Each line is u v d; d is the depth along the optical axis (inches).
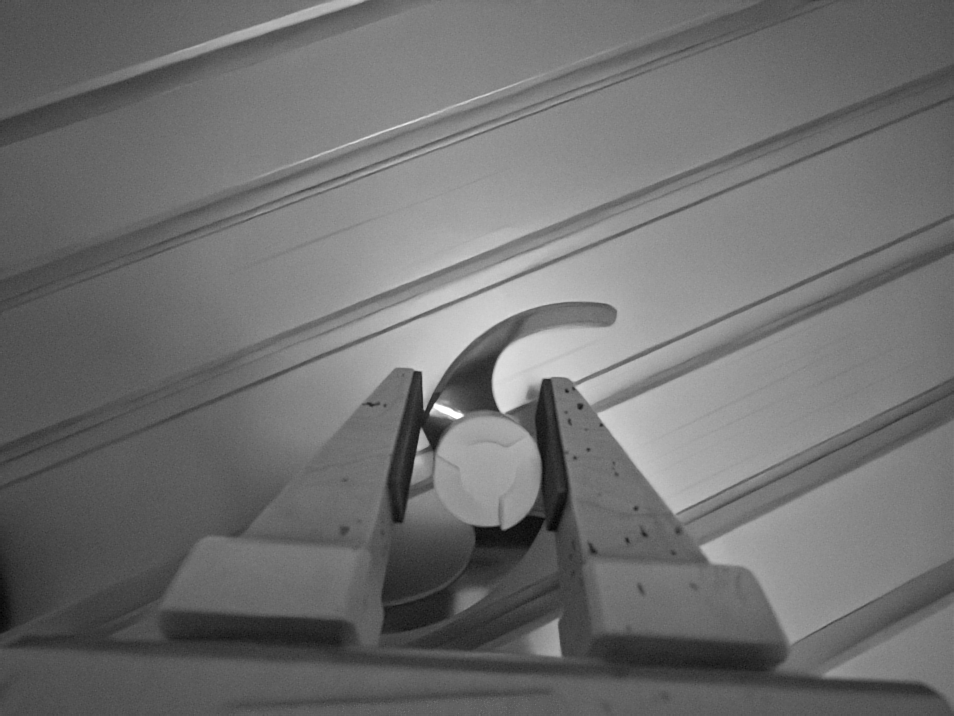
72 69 4.61
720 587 2.29
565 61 4.97
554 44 4.98
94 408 4.26
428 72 4.85
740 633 2.11
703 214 4.86
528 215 4.74
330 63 4.79
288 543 2.39
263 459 4.30
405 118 4.78
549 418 3.53
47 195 4.45
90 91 4.67
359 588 2.24
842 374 4.76
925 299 4.91
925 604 4.63
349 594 2.18
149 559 4.14
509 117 5.36
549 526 3.26
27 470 4.60
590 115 4.91
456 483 3.37
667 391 4.62
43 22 4.65
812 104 5.10
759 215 4.90
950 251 5.03
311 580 2.21
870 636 4.54
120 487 4.19
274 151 4.65
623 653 2.09
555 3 5.04
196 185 4.56
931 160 5.11
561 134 4.87
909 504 4.64
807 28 5.20
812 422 4.68
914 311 4.89
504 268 5.15
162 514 4.19
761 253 4.86
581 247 5.23
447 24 4.93
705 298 4.76
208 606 2.09
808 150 5.55
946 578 4.82
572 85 5.29
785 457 4.62
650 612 2.17
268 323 4.45
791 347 4.76
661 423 4.58
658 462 4.53
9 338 4.28
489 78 4.89
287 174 4.68
